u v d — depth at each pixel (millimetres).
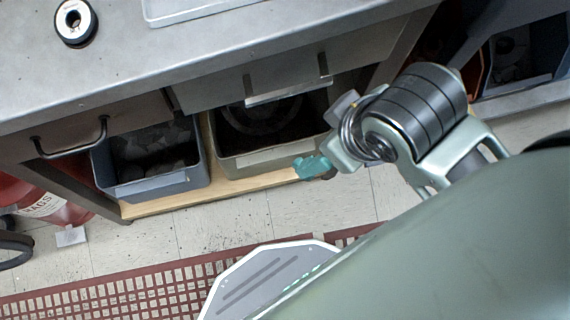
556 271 116
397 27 506
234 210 1330
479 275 127
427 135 360
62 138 635
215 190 1210
